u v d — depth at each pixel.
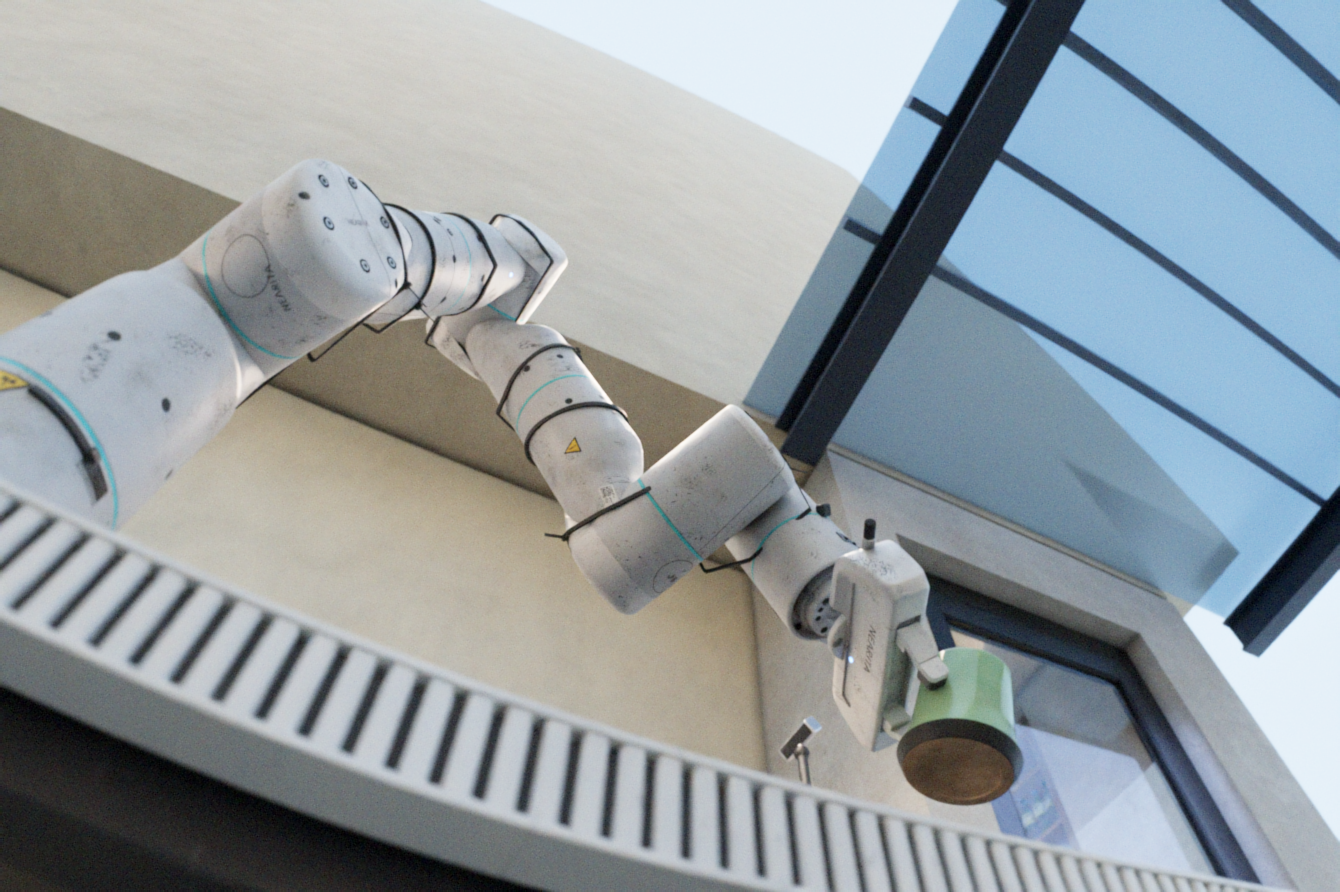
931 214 2.279
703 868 0.204
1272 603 3.205
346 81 4.516
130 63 3.134
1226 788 2.174
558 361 0.821
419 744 0.198
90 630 0.173
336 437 2.687
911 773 0.543
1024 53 2.039
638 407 2.824
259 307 0.486
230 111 3.145
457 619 2.261
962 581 2.670
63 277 2.522
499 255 0.795
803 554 0.685
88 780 0.175
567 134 6.017
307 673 0.198
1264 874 1.921
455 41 8.351
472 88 6.073
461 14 11.786
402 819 0.191
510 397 0.816
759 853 0.222
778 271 5.090
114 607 0.183
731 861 0.213
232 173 2.588
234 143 2.841
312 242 0.467
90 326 0.351
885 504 2.719
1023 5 2.134
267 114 3.323
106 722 0.177
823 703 2.146
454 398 2.800
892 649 0.587
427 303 0.671
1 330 2.229
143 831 0.173
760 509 0.715
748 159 10.329
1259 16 2.118
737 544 0.759
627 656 2.465
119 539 0.198
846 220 2.501
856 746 1.889
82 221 2.422
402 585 2.267
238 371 0.455
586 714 2.186
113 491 0.337
